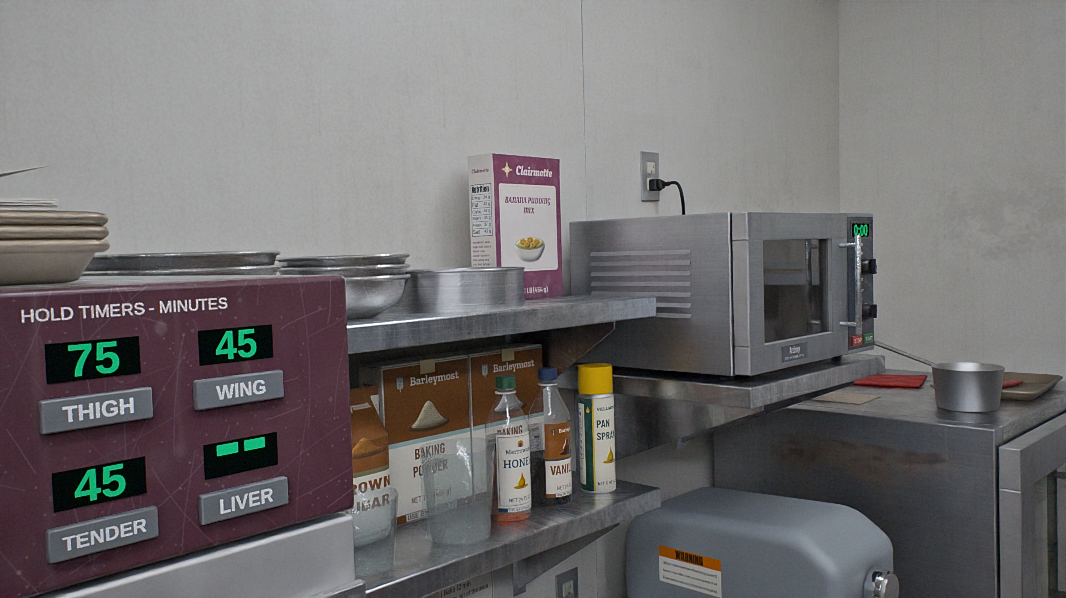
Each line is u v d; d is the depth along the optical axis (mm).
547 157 1902
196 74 1352
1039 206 2488
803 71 2691
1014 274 2540
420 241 1661
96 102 1251
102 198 1258
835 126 2846
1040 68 2468
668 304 1719
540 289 1734
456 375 1595
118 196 1274
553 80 1911
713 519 1825
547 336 1757
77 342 444
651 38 2155
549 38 1901
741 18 2440
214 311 494
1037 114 2479
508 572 1838
